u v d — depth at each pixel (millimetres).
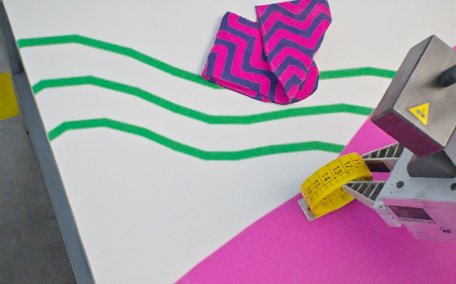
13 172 1884
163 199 955
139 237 941
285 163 974
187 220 949
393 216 888
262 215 955
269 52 1002
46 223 1854
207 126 983
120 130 976
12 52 1642
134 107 985
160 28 1016
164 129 979
